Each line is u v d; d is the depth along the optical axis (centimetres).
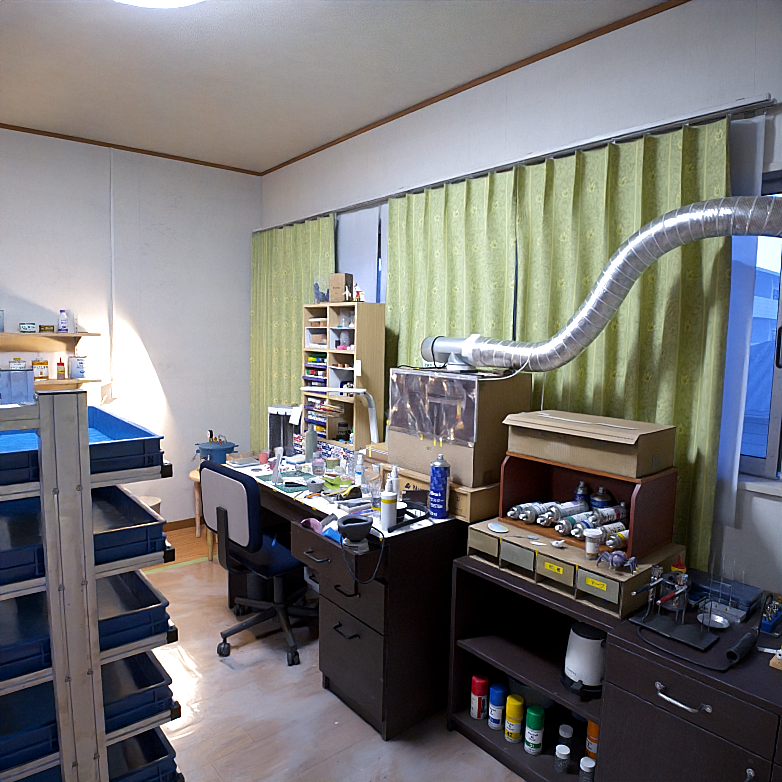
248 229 386.1
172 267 355.8
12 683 101.7
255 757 172.1
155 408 356.8
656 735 127.5
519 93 221.8
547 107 212.4
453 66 225.9
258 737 181.1
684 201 167.6
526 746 167.4
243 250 385.1
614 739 135.8
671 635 133.0
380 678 178.0
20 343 306.2
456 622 182.3
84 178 318.9
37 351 311.9
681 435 175.7
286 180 362.8
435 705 194.3
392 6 183.6
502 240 225.2
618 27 187.7
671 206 174.1
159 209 347.3
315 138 316.1
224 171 371.5
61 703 103.8
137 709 118.3
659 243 153.8
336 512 195.3
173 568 310.9
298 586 291.0
